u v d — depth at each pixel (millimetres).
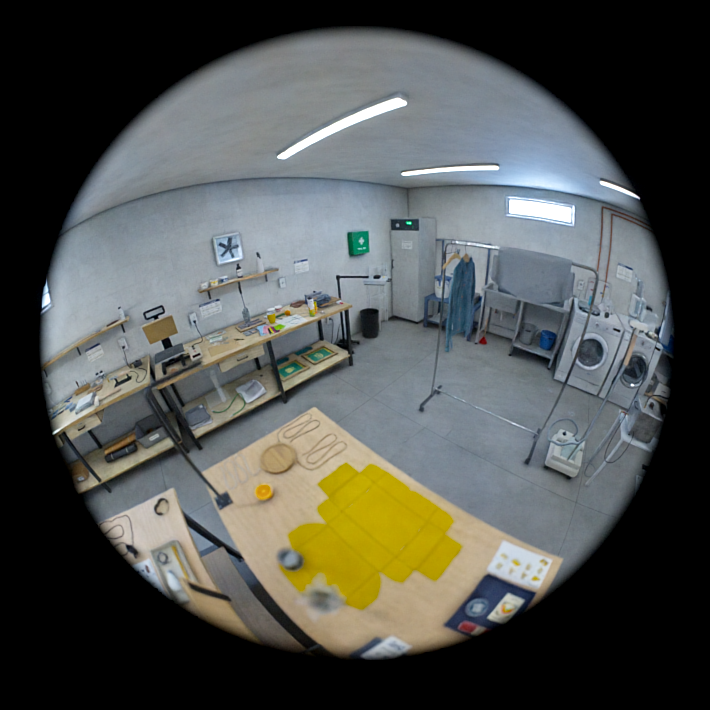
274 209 2423
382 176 2793
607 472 1191
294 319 2511
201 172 1432
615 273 1924
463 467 1715
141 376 1548
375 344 3691
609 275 2012
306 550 620
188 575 438
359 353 3481
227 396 2439
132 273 1580
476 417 2192
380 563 573
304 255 2918
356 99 778
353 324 3952
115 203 1144
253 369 2892
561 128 599
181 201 1692
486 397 2430
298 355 3174
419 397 2555
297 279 2963
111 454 1418
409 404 2471
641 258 1478
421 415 2312
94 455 1388
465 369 2938
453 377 2815
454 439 1992
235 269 2358
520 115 667
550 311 2906
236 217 2160
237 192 2057
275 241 2580
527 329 2885
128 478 1464
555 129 647
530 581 375
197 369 1745
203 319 2265
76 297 1162
